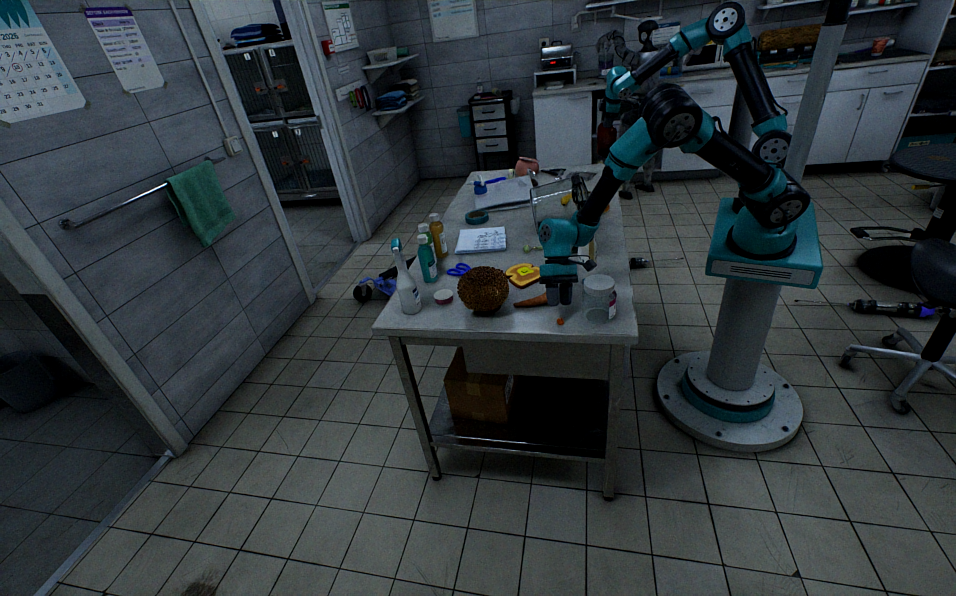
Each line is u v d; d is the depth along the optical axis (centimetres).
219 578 155.0
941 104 330.7
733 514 150.7
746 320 158.8
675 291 261.6
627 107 406.0
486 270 127.0
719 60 352.2
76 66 163.0
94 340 168.2
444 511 165.1
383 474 182.1
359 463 188.2
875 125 342.9
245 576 154.3
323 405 220.2
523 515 160.0
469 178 235.2
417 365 236.4
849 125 346.2
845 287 244.3
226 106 230.3
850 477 156.4
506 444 158.2
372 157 389.0
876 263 253.6
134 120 183.6
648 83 334.8
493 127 408.2
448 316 131.9
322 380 236.1
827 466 160.7
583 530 152.7
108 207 173.8
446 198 440.2
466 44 416.0
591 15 383.0
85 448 216.6
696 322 236.0
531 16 392.6
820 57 117.2
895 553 135.6
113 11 175.4
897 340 201.5
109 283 174.4
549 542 150.8
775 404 180.3
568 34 394.4
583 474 170.5
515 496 166.6
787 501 152.1
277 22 440.3
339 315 287.3
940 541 136.9
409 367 145.1
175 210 202.2
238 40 403.4
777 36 346.7
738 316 159.7
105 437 221.1
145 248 188.5
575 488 166.1
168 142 198.5
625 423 187.8
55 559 169.5
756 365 171.1
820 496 152.2
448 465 181.8
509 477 173.6
